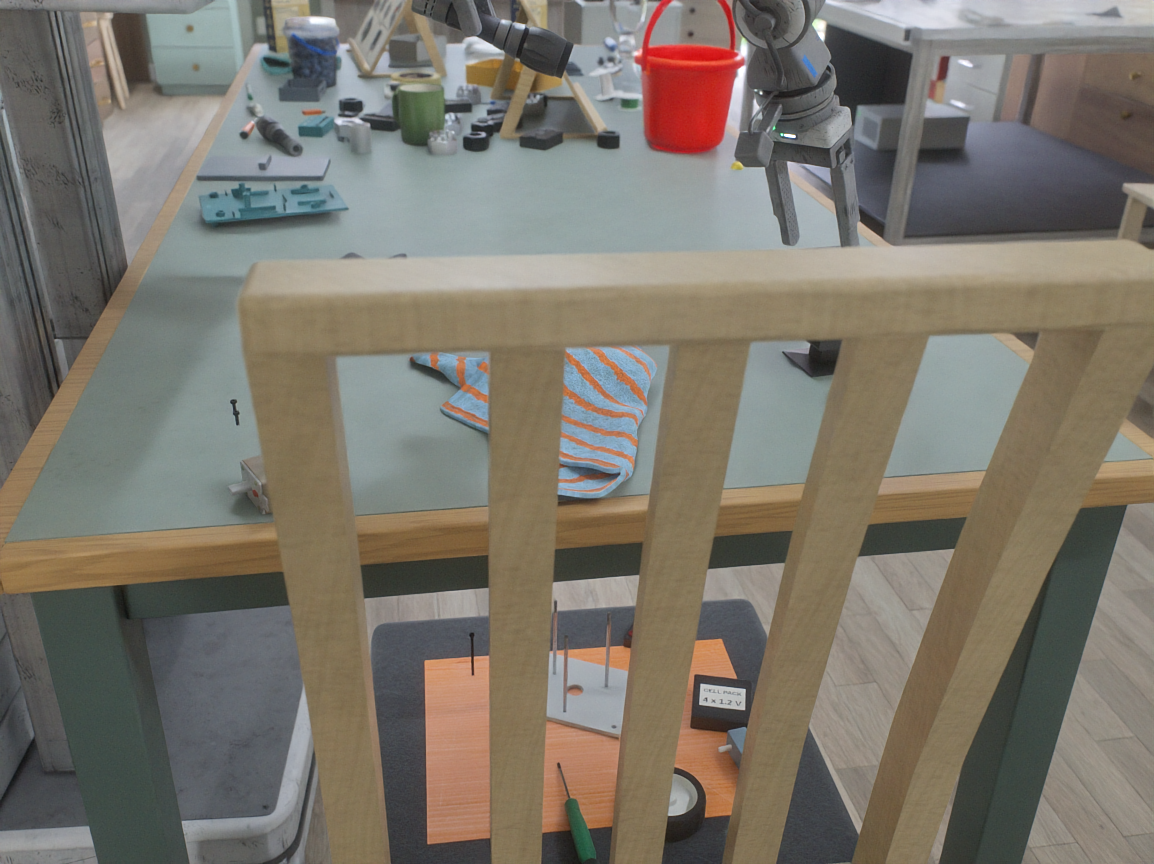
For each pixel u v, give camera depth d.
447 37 6.249
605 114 2.211
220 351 1.125
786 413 1.029
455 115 2.022
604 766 1.000
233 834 1.230
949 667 0.697
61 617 0.856
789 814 0.957
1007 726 1.111
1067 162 4.039
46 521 0.836
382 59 2.721
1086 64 4.455
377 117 2.038
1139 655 1.885
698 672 1.118
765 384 1.086
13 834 1.218
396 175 1.755
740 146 0.911
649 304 0.475
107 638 0.872
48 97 1.188
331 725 0.642
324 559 0.555
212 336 1.159
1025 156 4.112
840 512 0.619
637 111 2.244
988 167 3.953
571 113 2.211
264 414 0.489
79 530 0.826
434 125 1.919
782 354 1.153
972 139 4.350
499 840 0.777
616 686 1.089
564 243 1.468
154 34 5.685
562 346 0.480
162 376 1.068
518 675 0.674
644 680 0.694
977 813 1.183
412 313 0.462
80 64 1.234
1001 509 0.624
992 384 1.098
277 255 1.395
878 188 3.671
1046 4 3.460
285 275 0.473
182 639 1.516
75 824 1.230
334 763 0.665
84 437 0.955
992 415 1.036
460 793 0.968
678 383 0.540
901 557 2.130
